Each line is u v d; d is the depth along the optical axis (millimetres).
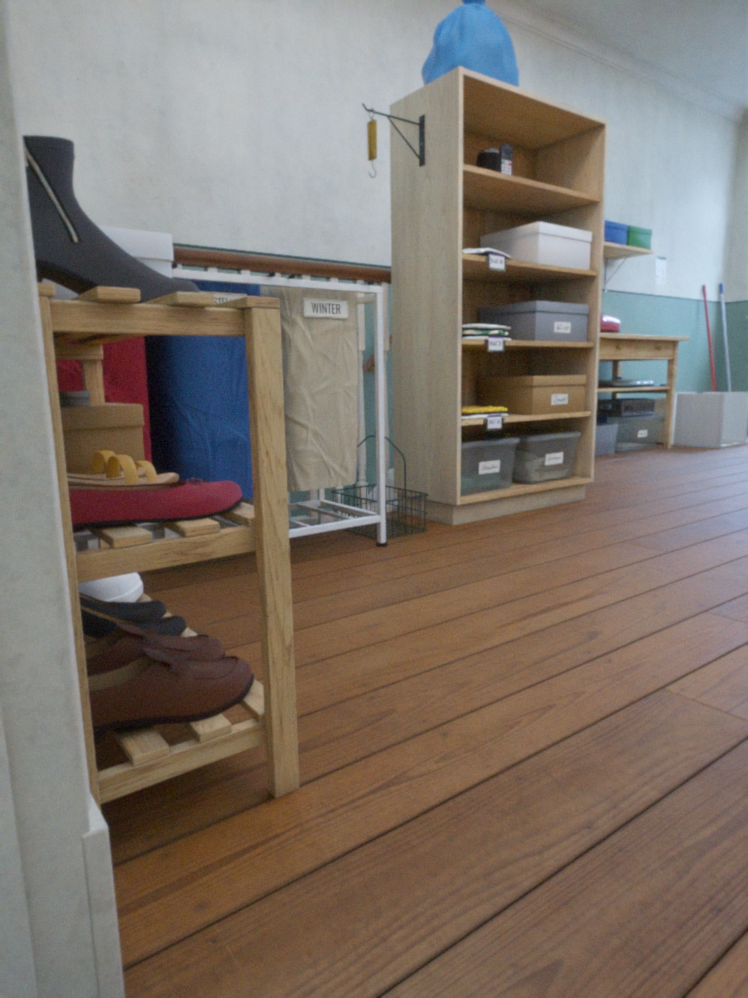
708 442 4701
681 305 5550
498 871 709
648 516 2468
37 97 2612
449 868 715
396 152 2366
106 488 782
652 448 4731
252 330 737
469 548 2055
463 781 869
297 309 1843
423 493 2299
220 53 3012
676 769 886
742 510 2543
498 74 2233
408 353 2446
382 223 3659
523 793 841
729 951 606
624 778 869
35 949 512
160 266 974
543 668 1200
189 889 692
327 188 3428
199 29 2943
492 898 673
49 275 796
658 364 5463
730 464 3827
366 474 3825
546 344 2519
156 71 2860
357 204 3547
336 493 2350
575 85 4428
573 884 689
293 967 598
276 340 754
